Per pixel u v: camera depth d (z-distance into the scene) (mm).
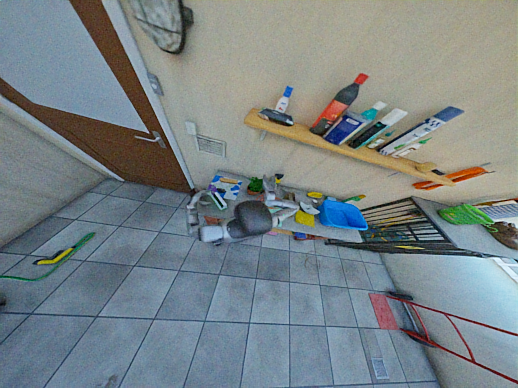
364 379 1009
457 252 1077
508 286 995
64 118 756
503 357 929
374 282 1555
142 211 1368
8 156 844
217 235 434
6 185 875
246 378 865
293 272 1380
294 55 397
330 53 384
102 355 779
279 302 1180
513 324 936
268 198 624
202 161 971
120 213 1300
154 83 509
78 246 1051
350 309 1298
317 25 341
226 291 1129
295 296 1243
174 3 318
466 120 499
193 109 601
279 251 1487
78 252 1038
